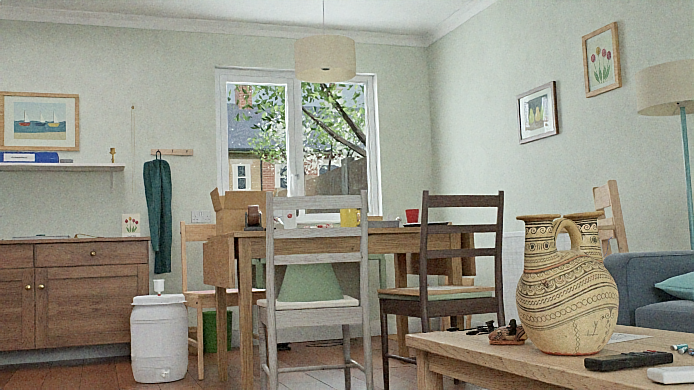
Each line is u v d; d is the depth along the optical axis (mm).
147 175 5026
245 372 3087
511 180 4717
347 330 3152
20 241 4364
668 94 2960
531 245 1384
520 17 4603
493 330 1593
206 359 4543
